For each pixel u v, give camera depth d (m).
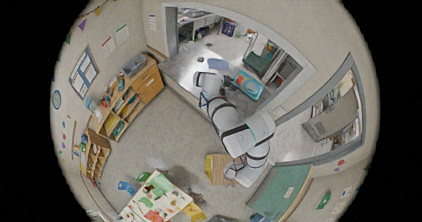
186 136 1.871
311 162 0.938
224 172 0.929
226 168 0.927
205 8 0.506
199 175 1.649
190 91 1.160
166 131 1.845
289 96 0.650
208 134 1.940
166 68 1.233
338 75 0.238
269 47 2.498
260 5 0.329
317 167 0.826
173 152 1.732
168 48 1.156
